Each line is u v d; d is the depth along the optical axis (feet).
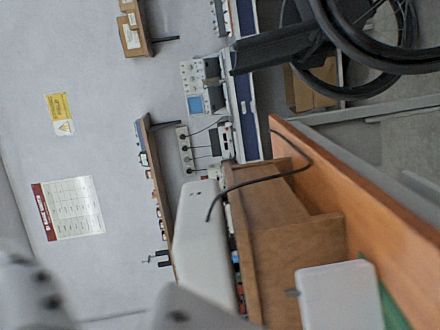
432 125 5.260
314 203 2.219
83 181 8.931
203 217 1.998
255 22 6.352
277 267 1.733
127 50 7.672
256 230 1.681
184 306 0.396
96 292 9.757
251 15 6.321
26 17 7.908
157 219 9.304
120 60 8.245
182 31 8.156
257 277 1.741
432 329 1.054
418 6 5.119
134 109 8.548
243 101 6.598
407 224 1.117
